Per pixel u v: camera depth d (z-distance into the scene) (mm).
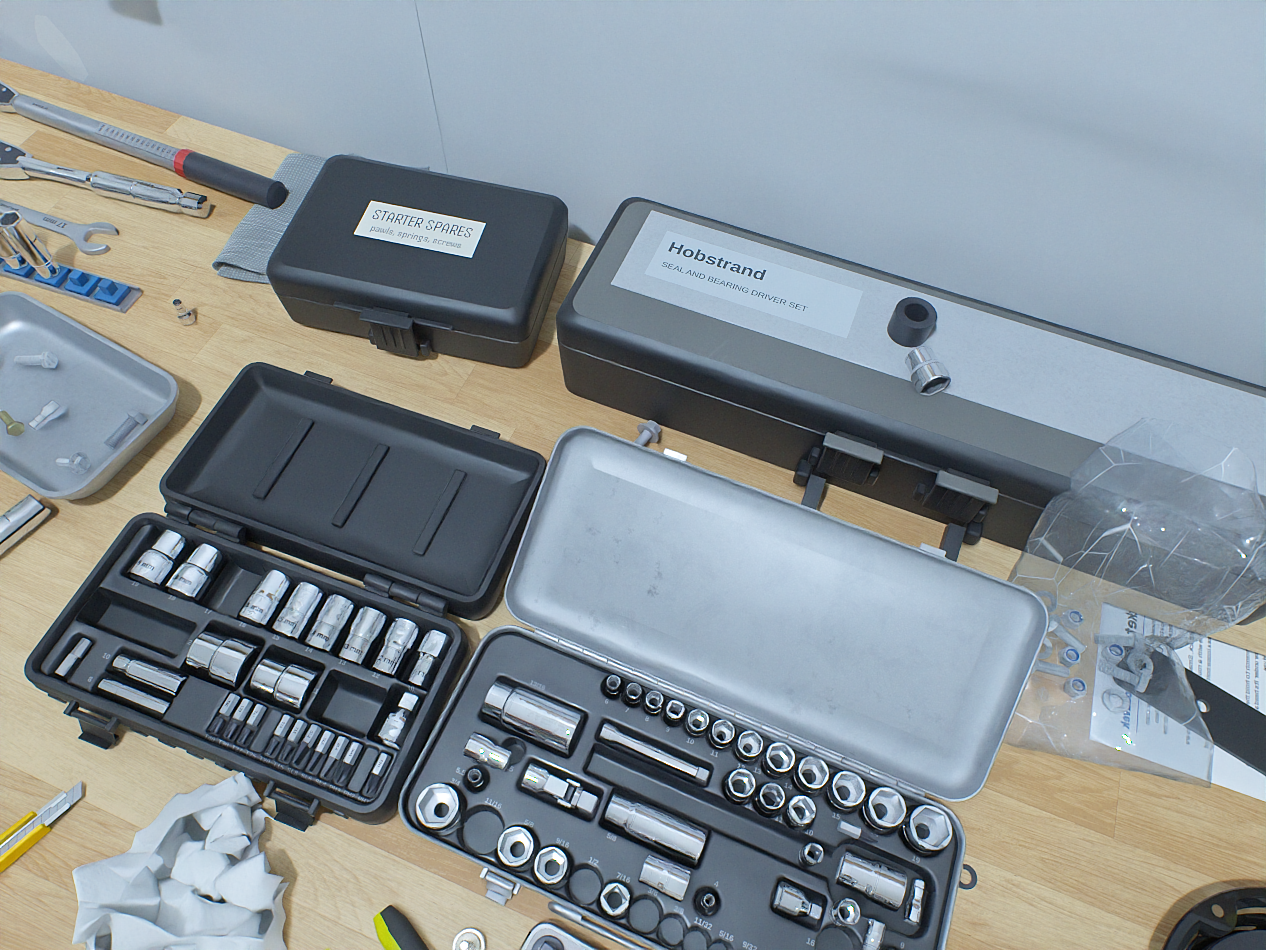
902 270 727
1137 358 636
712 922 513
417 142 820
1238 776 583
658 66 657
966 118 599
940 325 645
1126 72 536
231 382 721
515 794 546
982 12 539
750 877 526
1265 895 507
